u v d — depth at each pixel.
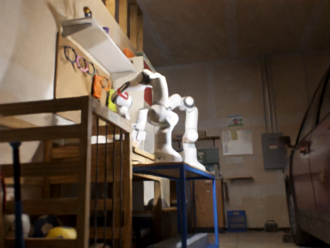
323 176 2.171
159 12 4.789
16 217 1.233
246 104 6.196
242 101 6.225
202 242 2.627
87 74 2.755
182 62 6.545
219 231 5.412
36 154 2.022
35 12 2.120
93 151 2.034
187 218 4.283
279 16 4.972
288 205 4.146
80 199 1.373
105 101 3.093
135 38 4.383
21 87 1.927
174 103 3.029
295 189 3.378
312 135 2.550
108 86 3.048
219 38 5.606
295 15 4.955
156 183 2.977
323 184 2.197
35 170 1.452
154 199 2.950
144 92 3.341
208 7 4.694
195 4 4.615
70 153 2.065
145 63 3.460
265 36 5.576
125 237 1.861
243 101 6.220
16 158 1.247
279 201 5.709
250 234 5.097
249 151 5.988
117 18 4.919
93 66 2.770
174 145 6.332
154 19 4.971
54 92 2.263
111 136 3.177
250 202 5.809
